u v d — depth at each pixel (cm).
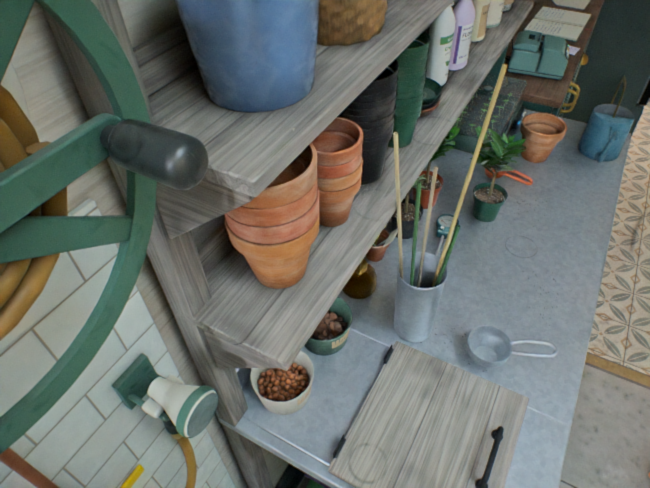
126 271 34.3
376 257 121.2
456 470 84.8
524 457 87.6
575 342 104.3
